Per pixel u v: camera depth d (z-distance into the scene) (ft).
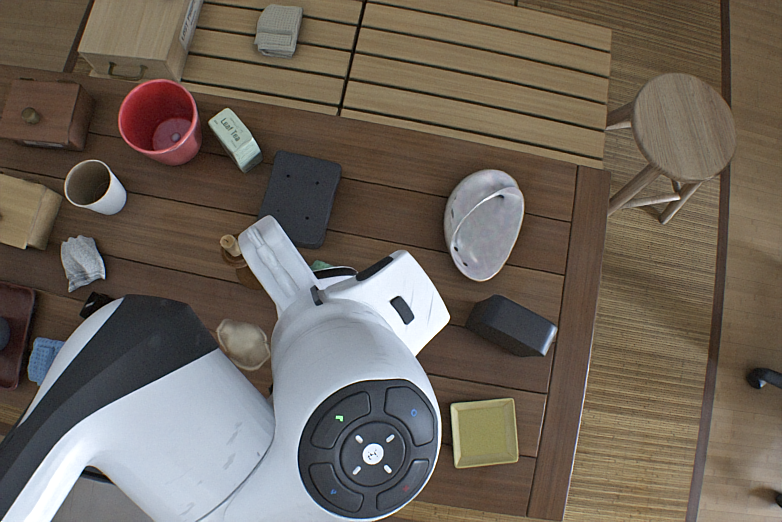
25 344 2.460
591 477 4.751
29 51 5.392
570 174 2.752
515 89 3.896
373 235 2.669
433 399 0.935
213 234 2.649
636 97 3.944
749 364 4.971
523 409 2.533
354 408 0.850
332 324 1.082
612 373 4.932
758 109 5.486
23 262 2.598
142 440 0.890
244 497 0.920
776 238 5.219
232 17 3.950
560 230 2.698
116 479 0.932
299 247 2.648
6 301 2.542
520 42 3.970
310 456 0.835
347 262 2.641
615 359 4.957
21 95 2.559
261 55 3.896
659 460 4.789
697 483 4.750
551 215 2.710
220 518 0.930
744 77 5.553
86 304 2.385
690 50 5.589
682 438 4.829
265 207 2.545
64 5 5.501
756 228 5.232
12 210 2.450
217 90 3.837
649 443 4.816
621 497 4.724
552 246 2.682
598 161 3.813
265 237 1.471
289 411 0.895
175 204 2.672
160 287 2.596
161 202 2.672
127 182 2.687
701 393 4.911
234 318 2.579
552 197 2.727
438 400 2.533
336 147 2.745
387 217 2.687
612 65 5.519
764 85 5.545
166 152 2.401
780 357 4.990
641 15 5.647
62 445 0.812
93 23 3.551
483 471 2.477
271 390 1.356
